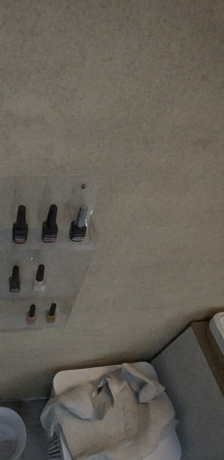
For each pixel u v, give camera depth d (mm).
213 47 309
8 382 1250
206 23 291
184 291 749
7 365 1076
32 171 438
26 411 1505
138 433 894
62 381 1056
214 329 793
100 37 299
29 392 1410
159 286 718
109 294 728
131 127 386
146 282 698
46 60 317
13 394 1420
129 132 392
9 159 420
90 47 307
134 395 1004
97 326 868
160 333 963
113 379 987
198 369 854
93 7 277
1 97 349
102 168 438
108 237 562
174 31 295
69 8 277
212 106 362
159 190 475
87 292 712
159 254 614
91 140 401
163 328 931
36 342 925
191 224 545
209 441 803
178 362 960
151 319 866
